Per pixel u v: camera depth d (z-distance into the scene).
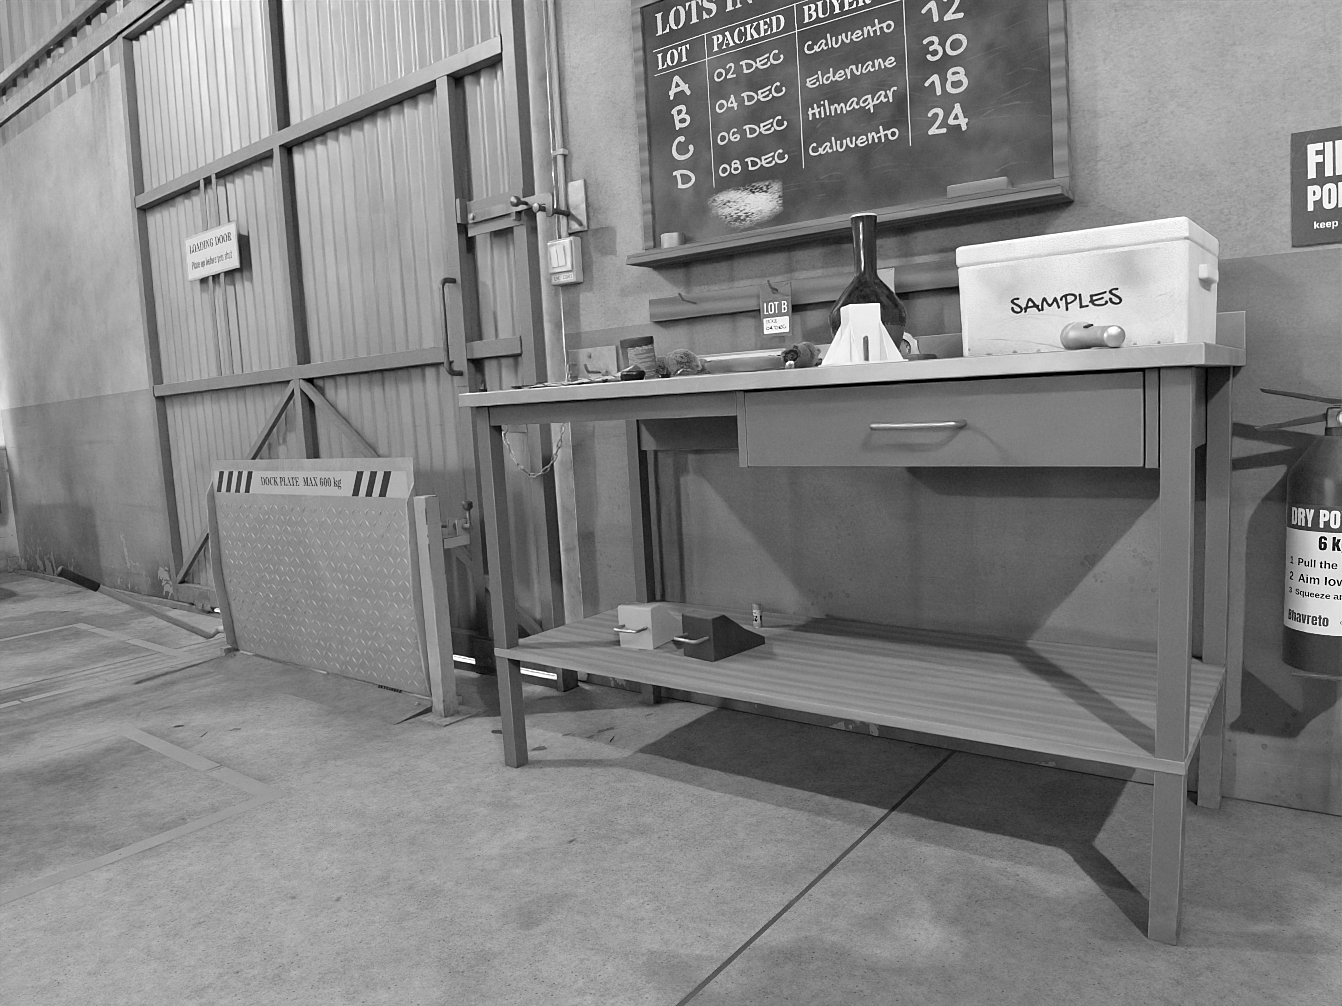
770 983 1.298
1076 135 1.785
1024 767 1.988
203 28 3.600
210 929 1.500
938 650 1.912
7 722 2.648
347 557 2.767
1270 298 1.625
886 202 2.018
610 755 2.202
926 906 1.472
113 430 4.663
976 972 1.291
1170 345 1.194
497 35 2.610
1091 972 1.269
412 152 2.901
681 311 2.385
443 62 2.694
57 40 4.772
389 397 3.129
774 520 2.327
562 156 2.574
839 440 1.540
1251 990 1.197
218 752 2.339
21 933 1.494
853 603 2.223
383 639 2.727
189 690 2.911
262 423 3.668
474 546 2.887
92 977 1.366
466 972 1.360
